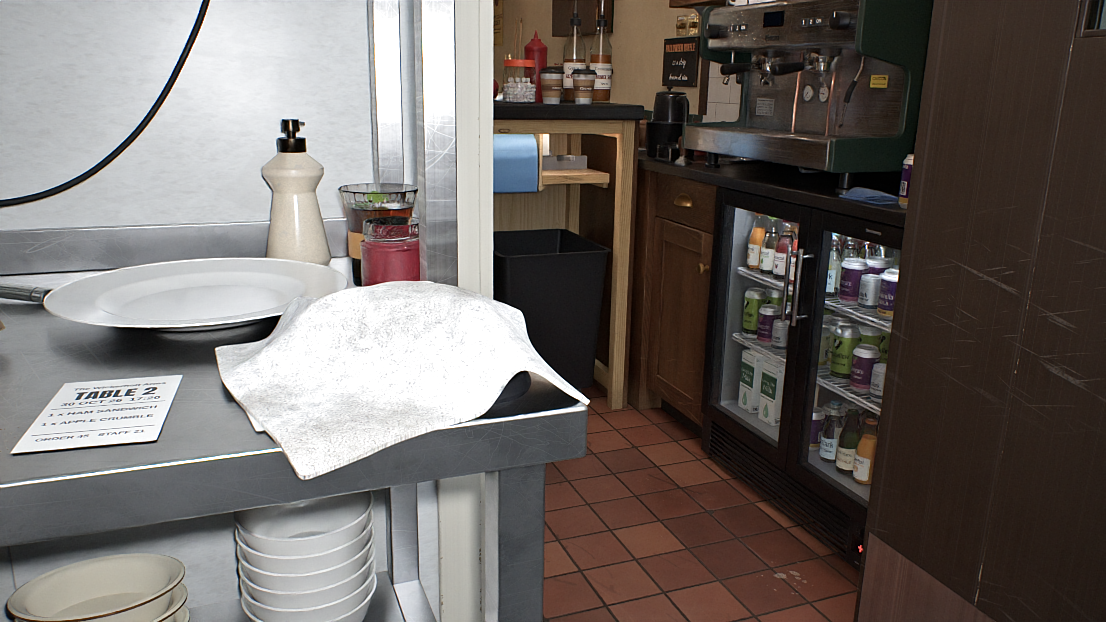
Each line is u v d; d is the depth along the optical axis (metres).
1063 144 1.240
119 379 0.624
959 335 1.448
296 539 0.923
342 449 0.519
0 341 0.706
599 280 2.964
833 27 1.973
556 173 2.922
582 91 2.767
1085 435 1.243
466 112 1.083
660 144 2.901
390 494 1.112
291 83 1.010
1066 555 1.287
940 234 1.470
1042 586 1.331
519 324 0.678
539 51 2.816
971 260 1.412
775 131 2.444
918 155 1.503
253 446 0.518
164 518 0.503
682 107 3.195
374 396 0.581
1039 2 1.259
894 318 1.589
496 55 6.163
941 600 1.530
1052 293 1.276
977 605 1.456
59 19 0.908
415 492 1.124
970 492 1.451
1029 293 1.313
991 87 1.349
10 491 0.467
